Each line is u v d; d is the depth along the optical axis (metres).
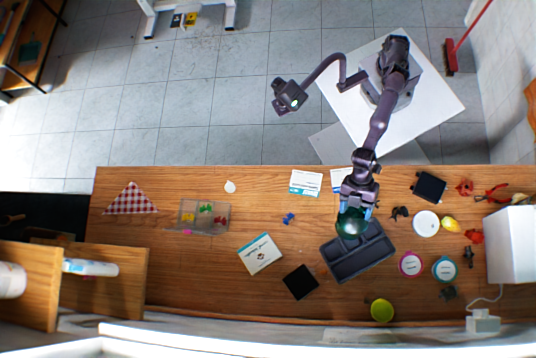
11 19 2.566
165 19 2.981
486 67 2.237
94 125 2.777
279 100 1.061
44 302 0.680
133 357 0.708
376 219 1.286
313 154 2.429
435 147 2.317
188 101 2.696
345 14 2.717
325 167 1.455
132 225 1.508
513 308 1.188
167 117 2.685
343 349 0.669
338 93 1.589
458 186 1.330
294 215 1.409
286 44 2.712
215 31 2.853
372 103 1.503
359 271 1.258
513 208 1.066
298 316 1.307
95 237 1.519
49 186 2.687
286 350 0.683
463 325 1.176
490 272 1.198
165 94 2.748
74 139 2.773
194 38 2.865
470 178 1.353
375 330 1.114
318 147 2.424
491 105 2.191
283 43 2.719
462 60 2.464
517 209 1.063
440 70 2.467
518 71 1.790
